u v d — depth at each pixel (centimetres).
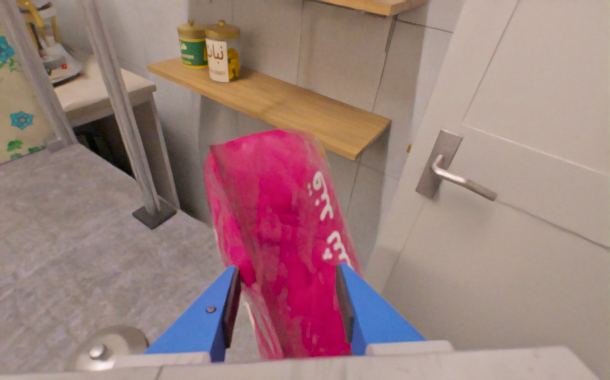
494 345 78.9
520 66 48.1
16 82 65.7
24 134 70.8
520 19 45.4
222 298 11.7
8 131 68.1
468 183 55.2
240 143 12.6
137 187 68.4
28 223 58.2
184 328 10.2
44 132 73.9
